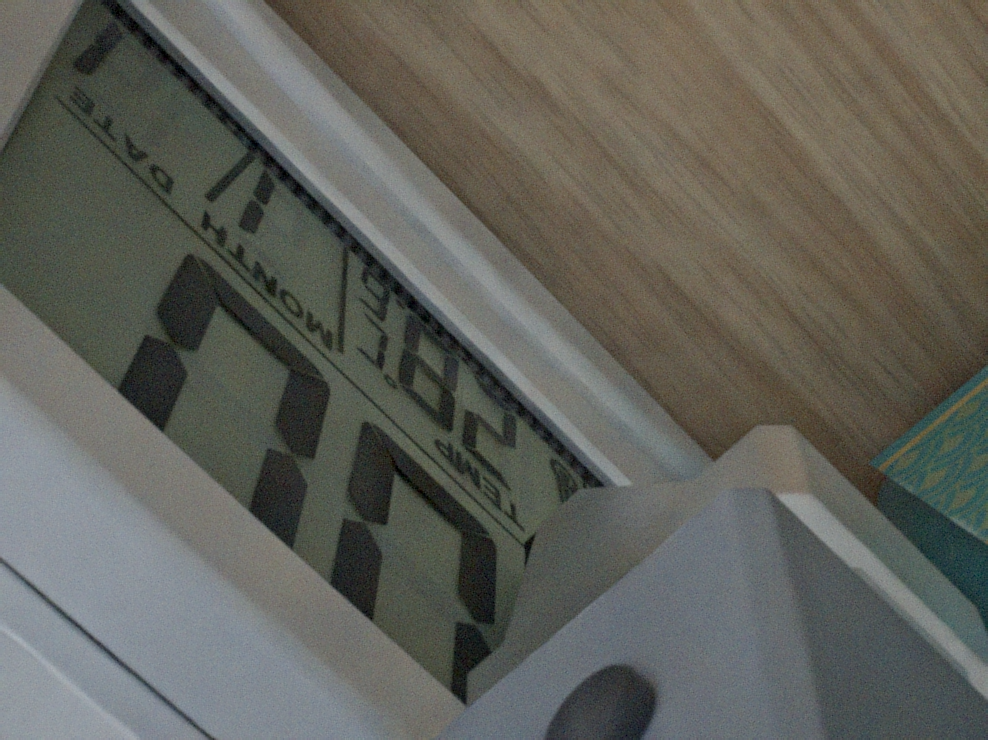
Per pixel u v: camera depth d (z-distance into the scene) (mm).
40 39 145
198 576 111
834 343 224
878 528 122
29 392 108
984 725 106
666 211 215
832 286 222
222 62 179
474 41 206
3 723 207
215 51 179
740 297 220
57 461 107
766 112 216
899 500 219
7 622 111
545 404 191
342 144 192
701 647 95
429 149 207
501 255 204
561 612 125
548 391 193
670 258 217
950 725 101
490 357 188
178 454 118
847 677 93
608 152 212
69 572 110
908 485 216
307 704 115
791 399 224
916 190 222
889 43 217
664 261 217
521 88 208
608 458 195
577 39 208
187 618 112
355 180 188
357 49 203
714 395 222
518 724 104
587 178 212
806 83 216
